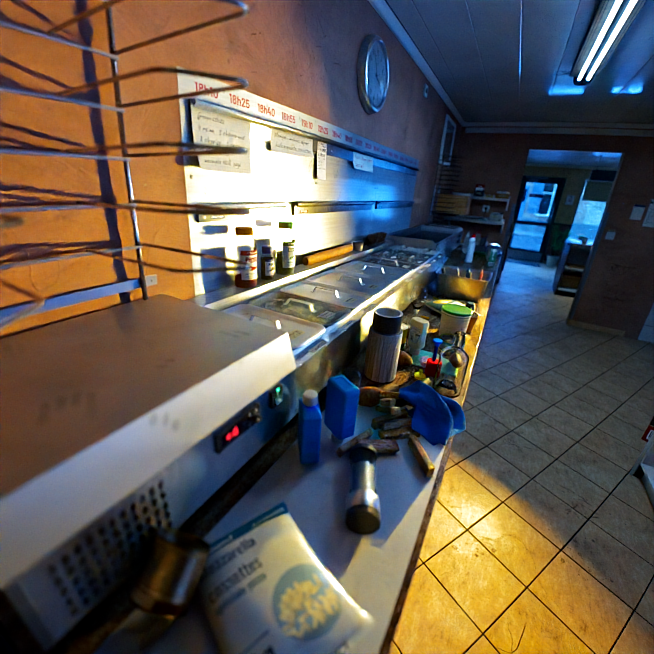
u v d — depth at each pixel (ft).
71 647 1.353
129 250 2.641
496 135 12.988
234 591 1.456
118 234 2.531
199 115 2.847
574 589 4.176
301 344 2.635
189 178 2.960
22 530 1.037
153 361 1.856
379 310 3.505
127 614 1.497
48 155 1.919
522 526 5.055
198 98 2.829
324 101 4.511
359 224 6.564
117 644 1.381
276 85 3.628
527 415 7.770
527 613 3.913
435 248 7.505
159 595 1.330
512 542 4.803
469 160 13.757
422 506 2.163
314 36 3.977
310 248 5.132
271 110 3.653
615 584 4.226
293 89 3.892
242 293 3.528
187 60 2.651
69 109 2.039
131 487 1.363
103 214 2.396
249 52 3.183
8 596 1.002
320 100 4.424
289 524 1.832
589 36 5.196
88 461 1.227
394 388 3.483
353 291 4.056
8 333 2.046
